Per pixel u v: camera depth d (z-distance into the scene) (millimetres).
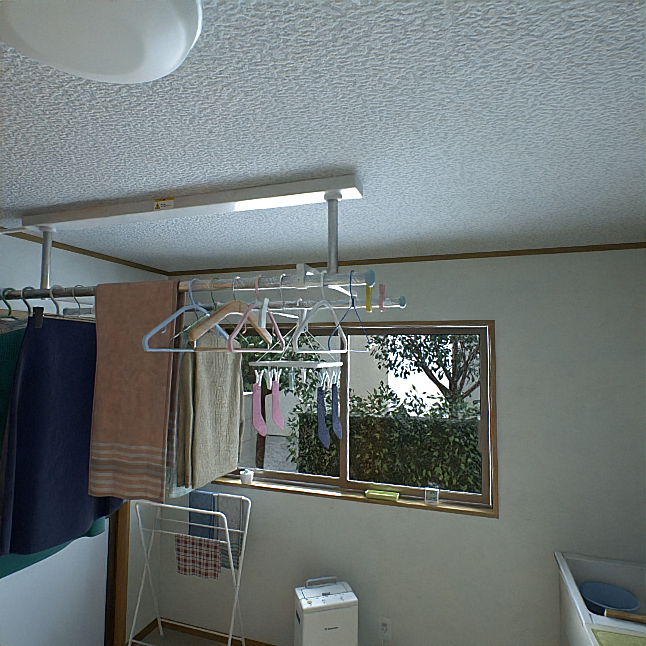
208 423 1764
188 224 1937
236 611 2769
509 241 2187
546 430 2272
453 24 746
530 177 1391
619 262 2215
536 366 2306
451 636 2354
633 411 2154
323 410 1605
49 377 1295
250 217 1829
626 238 2114
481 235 2080
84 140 1169
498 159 1264
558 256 2307
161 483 1231
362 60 840
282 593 2678
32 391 1254
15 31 641
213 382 1808
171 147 1205
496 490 2318
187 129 1107
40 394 1267
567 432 2240
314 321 2728
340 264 2684
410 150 1212
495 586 2301
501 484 2323
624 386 2173
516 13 721
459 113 1023
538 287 2328
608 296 2221
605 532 2158
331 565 2591
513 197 1571
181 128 1102
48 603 2279
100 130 1115
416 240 2182
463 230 1998
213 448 1799
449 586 2373
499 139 1146
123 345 1321
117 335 1323
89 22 619
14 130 1118
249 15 730
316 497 2649
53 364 1312
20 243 2089
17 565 1292
